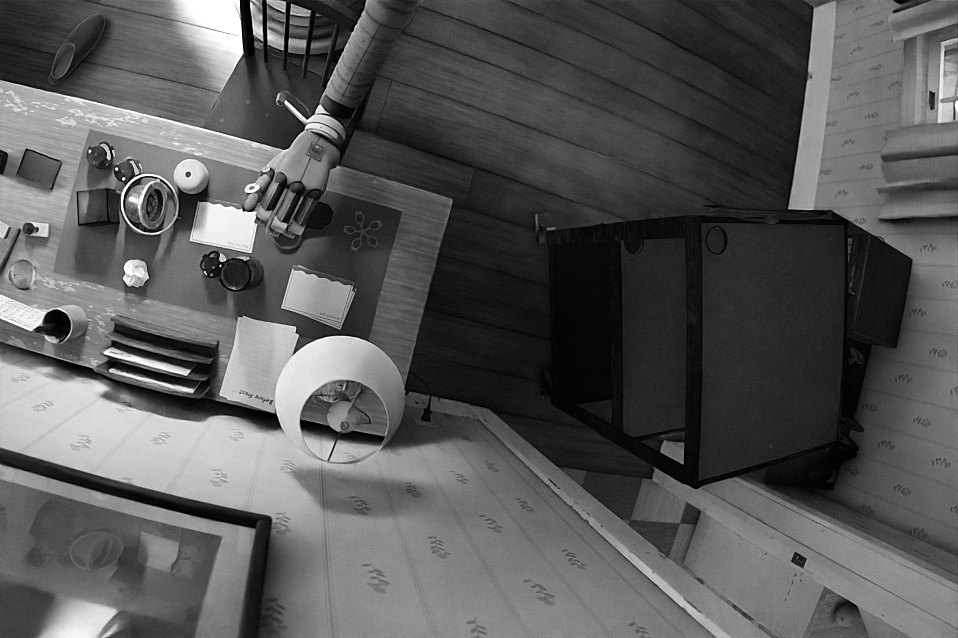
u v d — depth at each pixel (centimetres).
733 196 257.2
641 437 172.1
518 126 221.2
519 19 217.3
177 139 117.8
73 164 109.9
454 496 120.6
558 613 79.0
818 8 266.0
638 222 150.6
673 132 243.9
